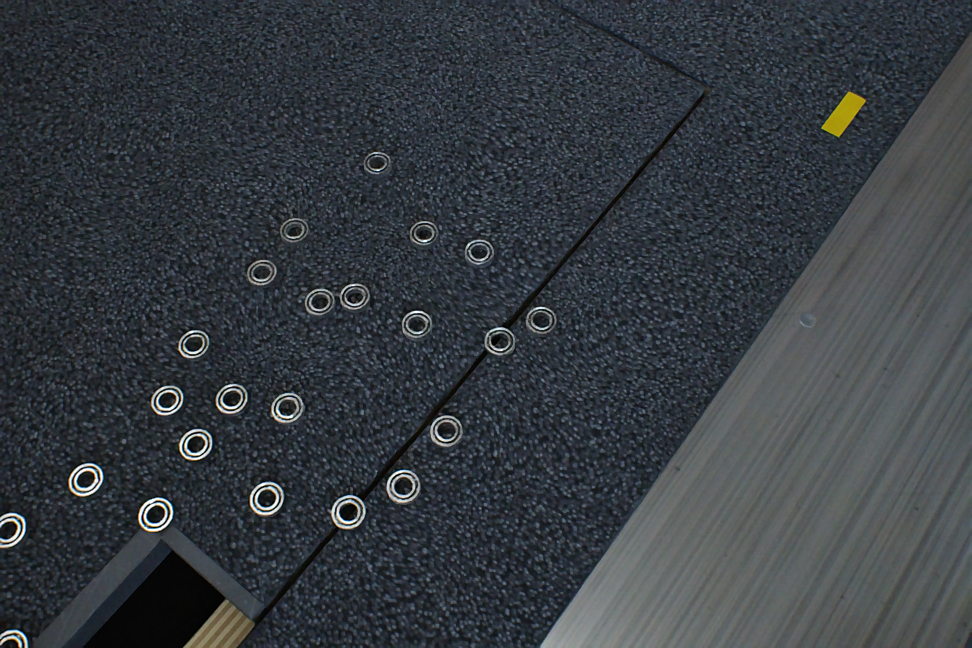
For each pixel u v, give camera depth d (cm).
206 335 41.3
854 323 41.4
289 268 43.4
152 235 44.5
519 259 43.4
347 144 47.0
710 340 41.2
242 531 37.4
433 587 36.2
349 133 47.3
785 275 42.7
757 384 40.1
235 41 50.6
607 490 37.9
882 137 46.5
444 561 36.6
